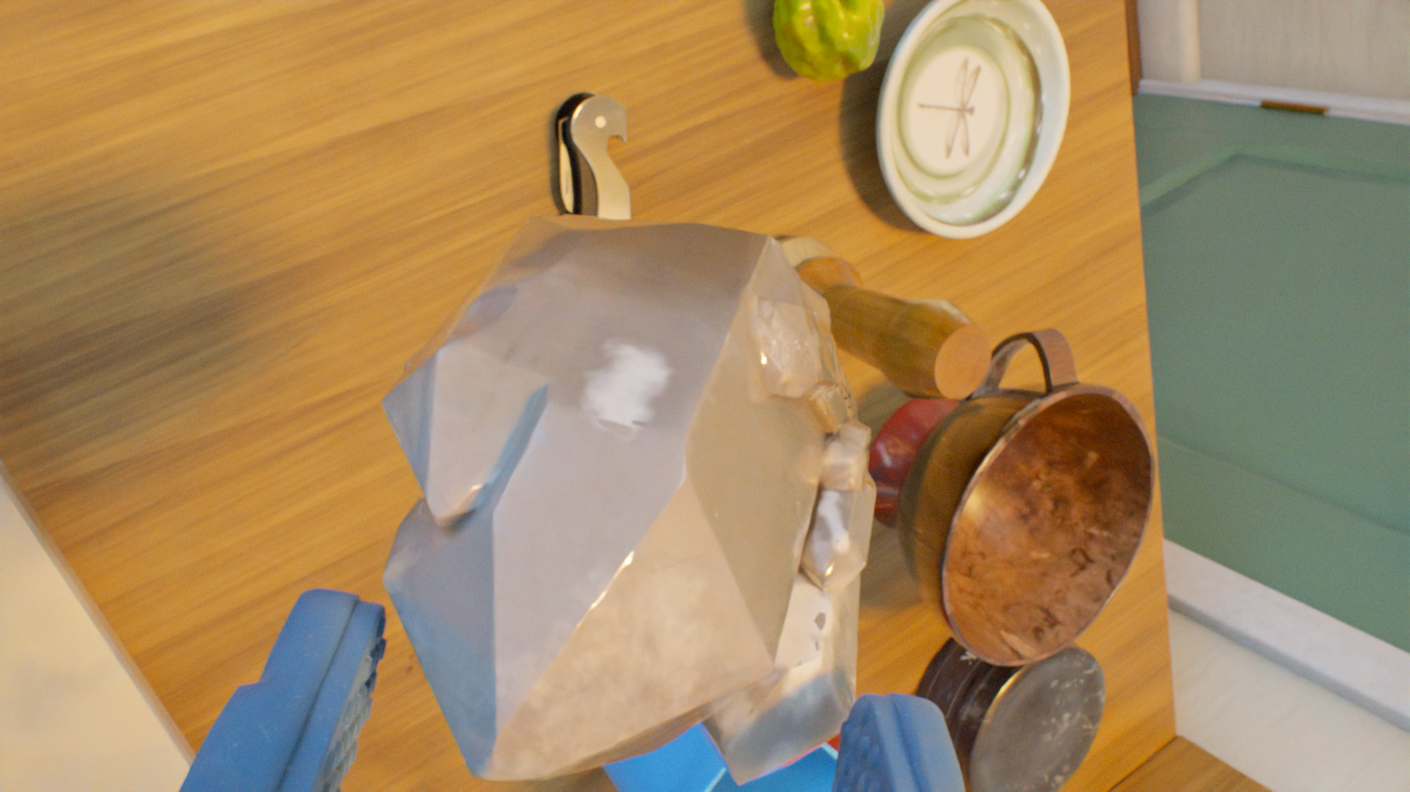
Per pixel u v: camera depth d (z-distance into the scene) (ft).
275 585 1.283
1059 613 1.668
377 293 1.249
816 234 1.531
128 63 1.068
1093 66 1.705
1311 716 2.466
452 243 1.276
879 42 1.495
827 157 1.504
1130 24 5.682
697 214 1.428
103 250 1.101
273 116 1.145
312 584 1.305
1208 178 4.858
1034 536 1.731
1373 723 2.416
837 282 1.418
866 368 1.643
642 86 1.341
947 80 1.534
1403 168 4.496
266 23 1.118
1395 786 2.284
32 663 1.114
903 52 1.423
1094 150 1.756
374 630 0.485
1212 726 2.503
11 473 1.114
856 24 1.317
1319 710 2.474
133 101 1.078
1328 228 4.245
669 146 1.381
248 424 1.217
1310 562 2.850
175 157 1.110
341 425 1.270
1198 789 2.241
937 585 1.473
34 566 1.090
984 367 1.280
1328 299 3.847
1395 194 4.344
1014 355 1.591
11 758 1.129
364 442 1.289
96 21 1.045
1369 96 4.987
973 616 1.646
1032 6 1.511
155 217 1.116
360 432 1.283
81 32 1.042
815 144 1.489
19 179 1.049
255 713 0.420
